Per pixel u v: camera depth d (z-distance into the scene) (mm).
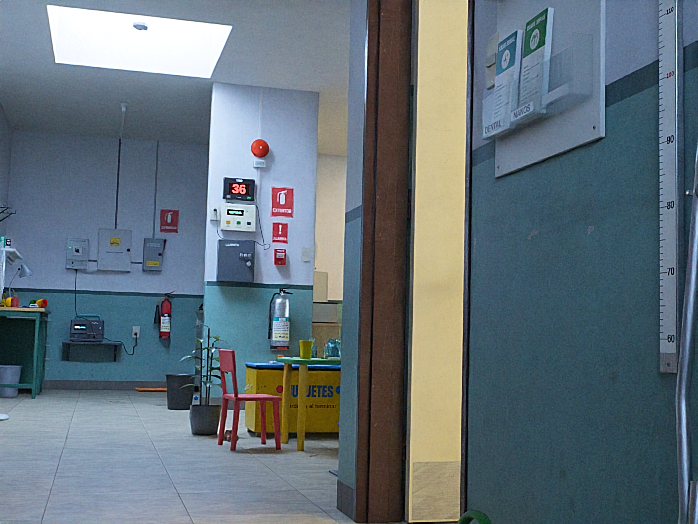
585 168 1658
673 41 1390
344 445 3148
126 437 5256
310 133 7808
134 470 3981
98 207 9783
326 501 3341
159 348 9837
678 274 1356
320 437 5535
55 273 9616
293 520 2975
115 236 9701
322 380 5568
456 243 3069
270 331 7590
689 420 1195
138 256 9853
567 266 1705
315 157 7804
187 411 7191
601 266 1589
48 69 7392
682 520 1161
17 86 7928
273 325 7462
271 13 5984
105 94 8115
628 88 1534
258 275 7599
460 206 3083
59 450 4591
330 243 10422
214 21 6166
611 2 1598
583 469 1614
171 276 9929
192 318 9953
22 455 4368
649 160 1464
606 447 1546
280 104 7759
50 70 7418
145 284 9850
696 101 1354
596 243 1609
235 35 6439
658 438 1405
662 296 1386
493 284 2021
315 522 2952
